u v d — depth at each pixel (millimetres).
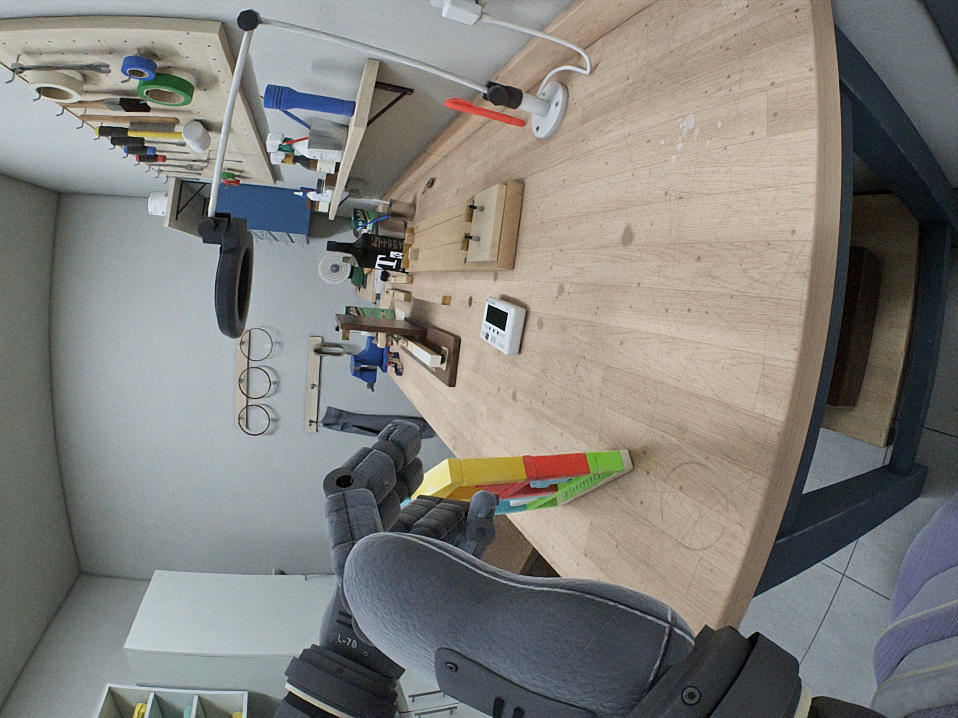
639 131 414
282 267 2385
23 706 1043
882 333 651
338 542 125
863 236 686
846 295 643
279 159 1017
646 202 405
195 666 1390
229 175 1321
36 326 1725
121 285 2026
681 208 361
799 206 252
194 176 1431
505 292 699
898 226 613
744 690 59
